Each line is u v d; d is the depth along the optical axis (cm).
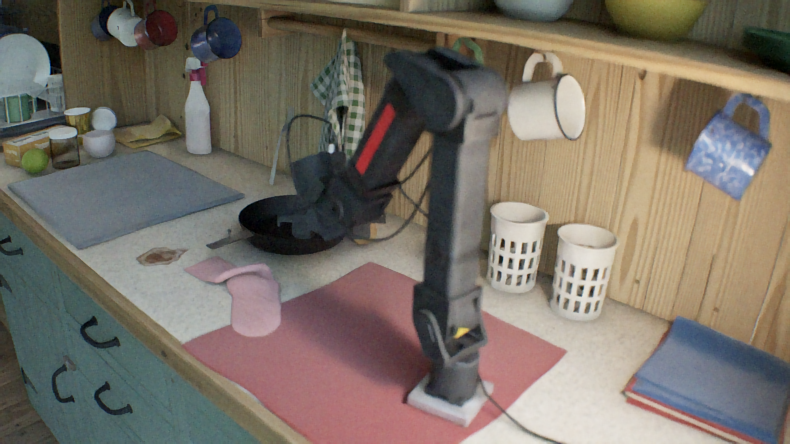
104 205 133.4
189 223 128.3
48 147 162.2
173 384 99.5
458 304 74.4
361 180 80.7
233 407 80.5
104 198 137.0
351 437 74.3
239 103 164.0
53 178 146.3
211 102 172.7
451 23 82.1
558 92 91.5
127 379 114.4
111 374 120.3
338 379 84.6
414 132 75.9
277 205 132.9
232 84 164.0
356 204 82.0
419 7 88.1
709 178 73.4
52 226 123.3
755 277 89.7
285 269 112.5
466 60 70.8
